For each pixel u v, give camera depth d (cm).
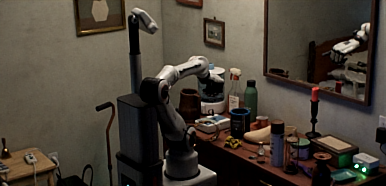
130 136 232.2
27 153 351.7
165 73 229.3
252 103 316.4
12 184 323.5
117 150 402.9
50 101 363.4
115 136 399.1
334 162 258.9
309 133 282.2
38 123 362.1
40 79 355.8
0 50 336.5
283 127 257.5
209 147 297.2
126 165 237.0
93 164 393.9
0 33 334.1
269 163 266.3
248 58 328.8
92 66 375.2
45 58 354.4
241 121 292.8
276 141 258.5
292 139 252.5
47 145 369.6
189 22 370.9
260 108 328.9
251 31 321.8
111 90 388.2
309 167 260.9
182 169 248.8
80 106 377.0
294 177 251.4
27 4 339.5
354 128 273.8
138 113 223.8
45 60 354.7
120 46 384.1
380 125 260.0
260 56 319.8
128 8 380.7
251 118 319.1
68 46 361.6
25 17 340.7
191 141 247.7
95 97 382.1
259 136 288.0
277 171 257.8
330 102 283.2
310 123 297.7
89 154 390.1
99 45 374.5
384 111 257.3
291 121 309.5
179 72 235.5
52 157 371.9
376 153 265.8
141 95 222.1
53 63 358.4
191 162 249.5
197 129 311.7
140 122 224.8
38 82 355.5
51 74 359.4
